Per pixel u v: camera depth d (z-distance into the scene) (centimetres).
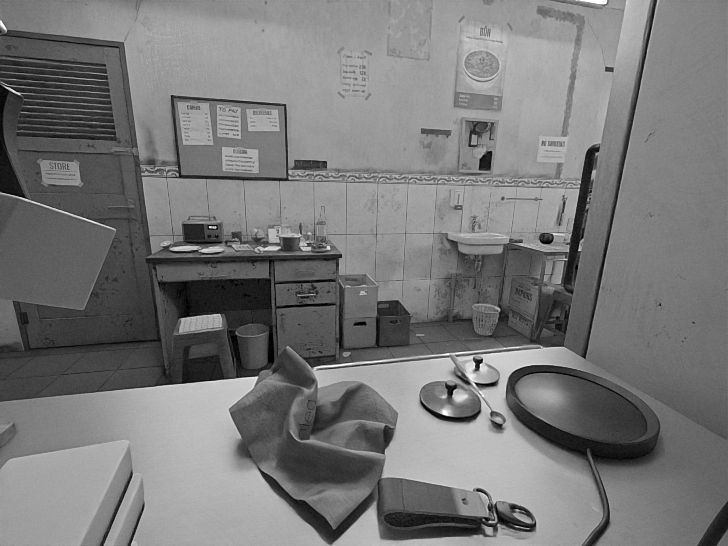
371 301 245.0
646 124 56.5
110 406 46.7
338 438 39.9
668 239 53.8
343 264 274.0
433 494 32.3
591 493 34.9
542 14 261.7
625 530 31.1
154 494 33.6
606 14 273.4
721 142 46.9
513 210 297.4
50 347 242.2
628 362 60.8
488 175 284.0
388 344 255.9
